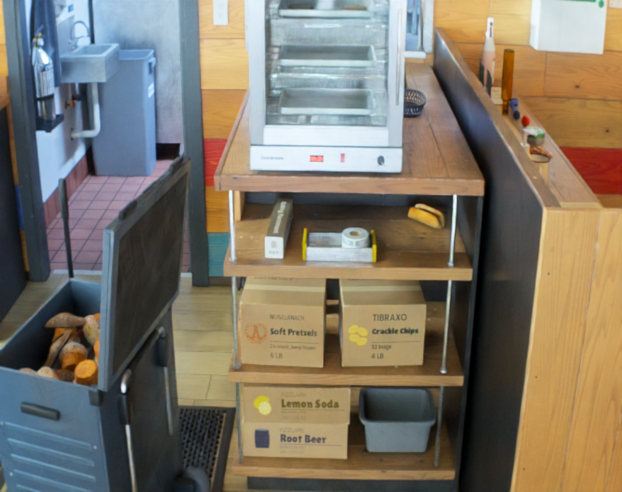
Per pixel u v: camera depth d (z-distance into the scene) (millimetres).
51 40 4854
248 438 2816
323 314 2636
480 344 2556
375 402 2988
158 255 2283
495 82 3792
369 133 2374
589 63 3810
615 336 1857
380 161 2387
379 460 2826
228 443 3101
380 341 2665
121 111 5585
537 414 1933
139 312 2217
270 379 2665
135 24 5694
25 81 3920
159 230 2247
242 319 2647
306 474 2791
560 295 1824
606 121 3903
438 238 2716
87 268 4442
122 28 5705
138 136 5648
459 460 2760
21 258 4165
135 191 5496
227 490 2867
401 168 2410
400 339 2665
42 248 4229
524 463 1983
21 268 4166
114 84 5515
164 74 5814
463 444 2833
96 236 4828
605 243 1777
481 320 2547
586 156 3970
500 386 2235
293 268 2527
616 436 1955
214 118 3962
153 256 2241
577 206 2374
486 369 2446
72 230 4905
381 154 2394
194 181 4066
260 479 2857
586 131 3925
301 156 2403
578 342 1864
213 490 2848
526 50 3801
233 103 3934
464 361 2633
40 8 4625
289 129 2377
